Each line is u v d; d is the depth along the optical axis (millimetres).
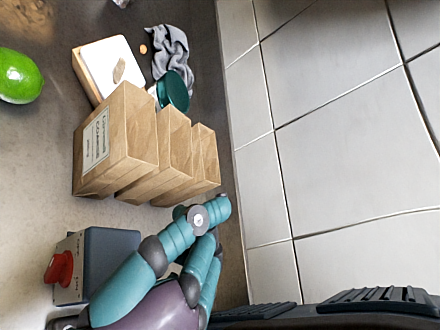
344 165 491
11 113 351
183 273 162
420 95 435
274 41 634
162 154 384
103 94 426
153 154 358
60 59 427
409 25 462
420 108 434
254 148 628
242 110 668
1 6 379
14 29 381
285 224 551
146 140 372
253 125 639
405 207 423
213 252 184
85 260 296
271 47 638
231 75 710
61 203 378
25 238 331
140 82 508
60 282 308
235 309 369
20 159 346
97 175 347
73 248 316
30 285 325
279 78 611
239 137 662
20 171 343
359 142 479
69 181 395
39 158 366
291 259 532
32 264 331
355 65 503
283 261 542
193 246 177
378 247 437
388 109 457
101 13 524
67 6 461
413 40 454
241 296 572
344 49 521
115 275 147
